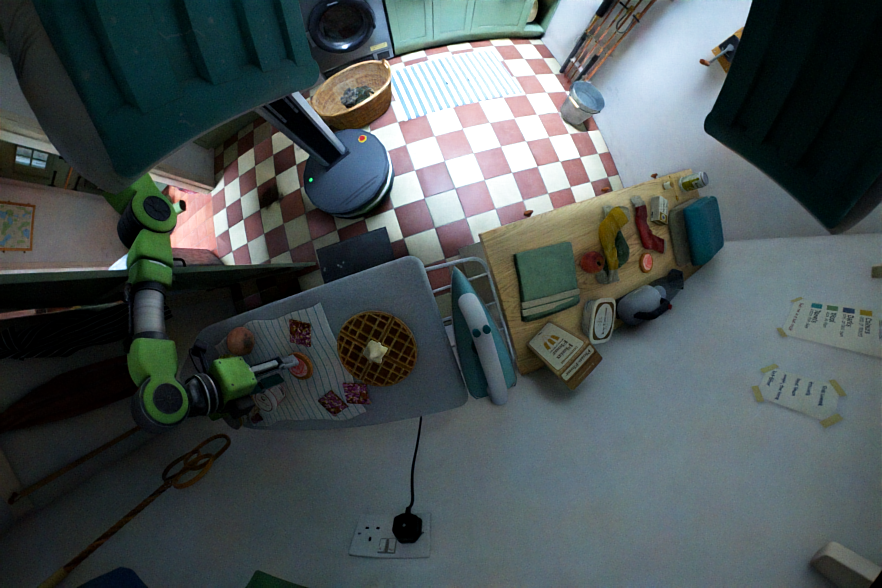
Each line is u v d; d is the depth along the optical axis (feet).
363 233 4.266
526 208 4.248
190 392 0.473
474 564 0.402
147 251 0.516
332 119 3.634
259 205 4.311
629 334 1.650
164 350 0.451
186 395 0.446
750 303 0.791
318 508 0.793
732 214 1.682
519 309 1.836
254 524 0.549
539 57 4.201
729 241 1.829
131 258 0.456
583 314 1.814
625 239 1.819
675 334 1.240
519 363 1.840
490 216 4.253
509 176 4.243
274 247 4.303
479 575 0.343
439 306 4.276
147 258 0.517
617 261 1.694
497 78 4.203
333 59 3.619
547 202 4.237
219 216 4.320
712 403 0.527
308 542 0.521
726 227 1.853
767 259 0.902
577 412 1.147
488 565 0.383
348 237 4.284
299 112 2.018
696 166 2.141
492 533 0.548
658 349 1.233
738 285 1.065
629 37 2.031
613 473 0.596
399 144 4.260
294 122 2.096
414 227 4.270
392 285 1.387
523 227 1.831
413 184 4.262
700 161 2.023
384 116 4.258
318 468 1.190
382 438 1.522
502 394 0.971
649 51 1.867
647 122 2.800
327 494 0.924
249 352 1.280
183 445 1.199
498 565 0.372
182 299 2.831
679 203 1.803
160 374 0.384
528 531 0.502
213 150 4.280
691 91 1.588
